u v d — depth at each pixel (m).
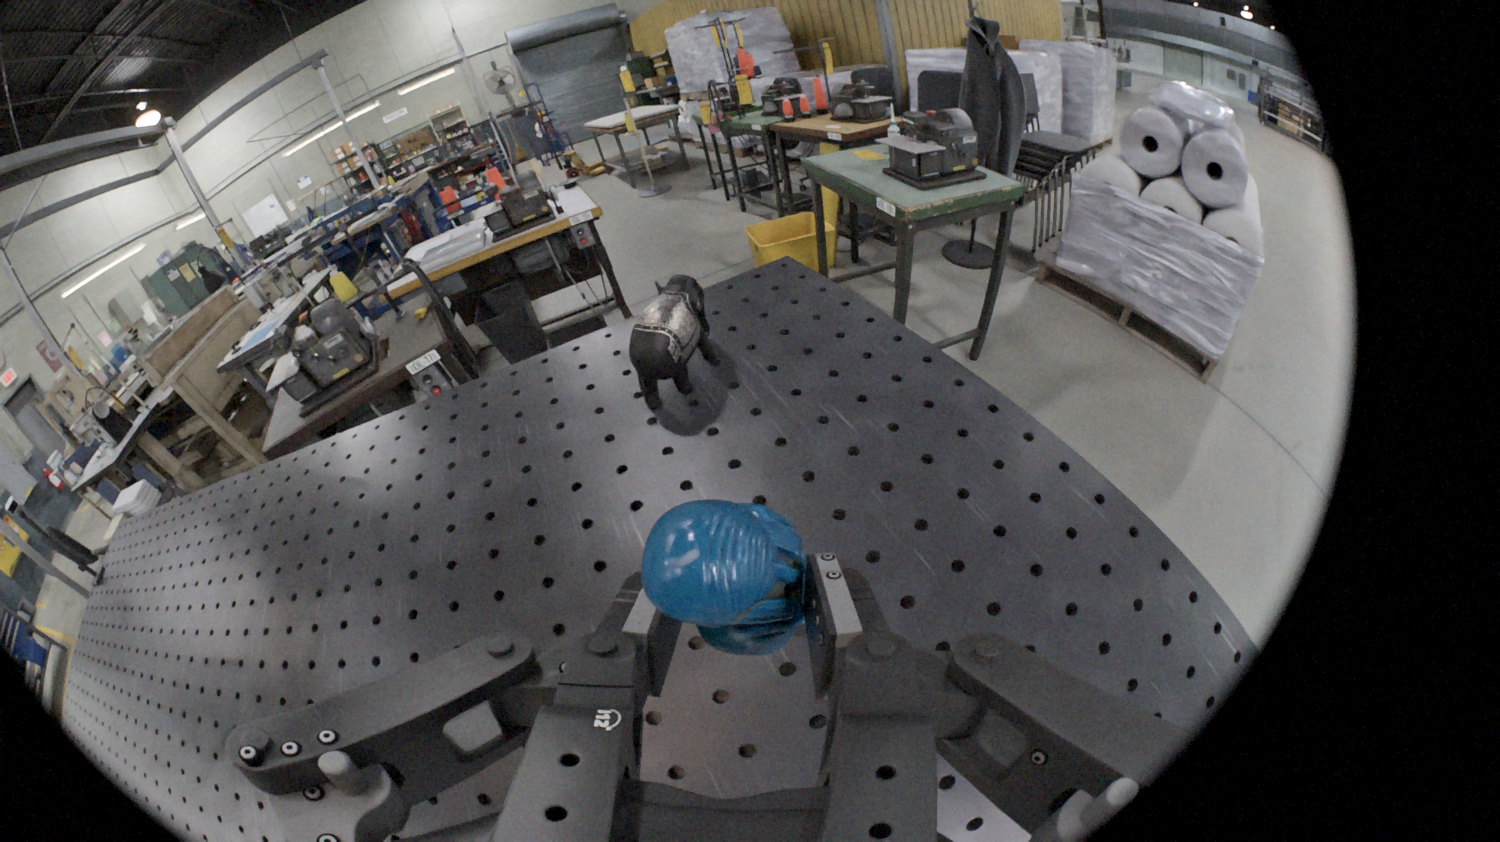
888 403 0.371
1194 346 0.654
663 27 6.665
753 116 2.439
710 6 5.009
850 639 0.054
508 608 0.298
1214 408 0.524
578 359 0.589
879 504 0.290
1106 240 1.020
